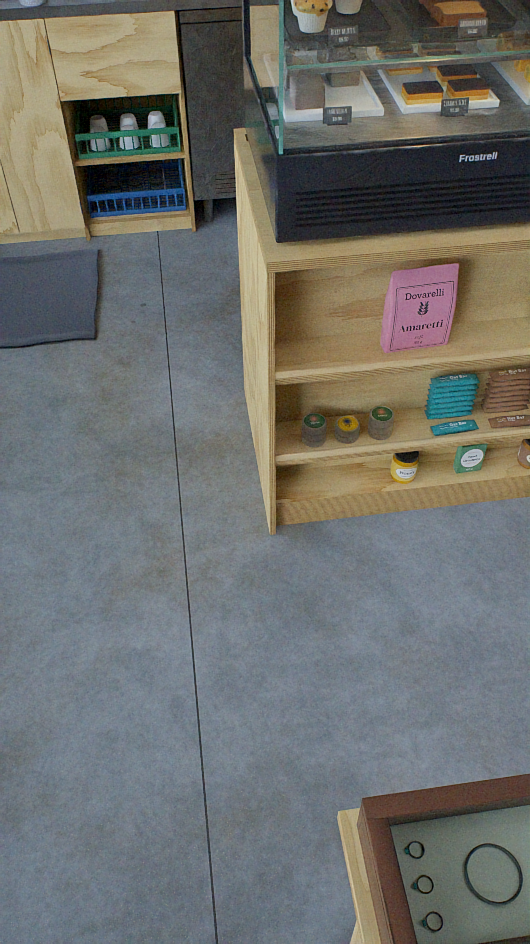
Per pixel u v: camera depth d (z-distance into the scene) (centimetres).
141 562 220.8
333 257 161.8
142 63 284.4
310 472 229.5
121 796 177.2
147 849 169.6
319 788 177.9
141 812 174.8
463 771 180.1
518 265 187.9
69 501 236.3
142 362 279.7
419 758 182.2
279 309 187.9
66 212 321.9
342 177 153.5
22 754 184.0
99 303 303.9
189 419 259.7
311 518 228.6
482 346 192.0
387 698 192.4
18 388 271.1
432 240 165.4
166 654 201.2
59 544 225.4
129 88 290.1
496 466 230.2
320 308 189.3
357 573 217.4
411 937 84.7
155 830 172.2
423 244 164.4
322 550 222.8
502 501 234.2
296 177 152.2
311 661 199.4
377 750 183.6
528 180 159.5
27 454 249.7
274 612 209.3
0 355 283.3
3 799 177.1
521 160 156.1
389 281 186.3
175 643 203.3
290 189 153.9
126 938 158.2
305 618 207.9
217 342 286.8
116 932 159.0
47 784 179.2
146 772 180.8
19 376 275.4
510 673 196.5
